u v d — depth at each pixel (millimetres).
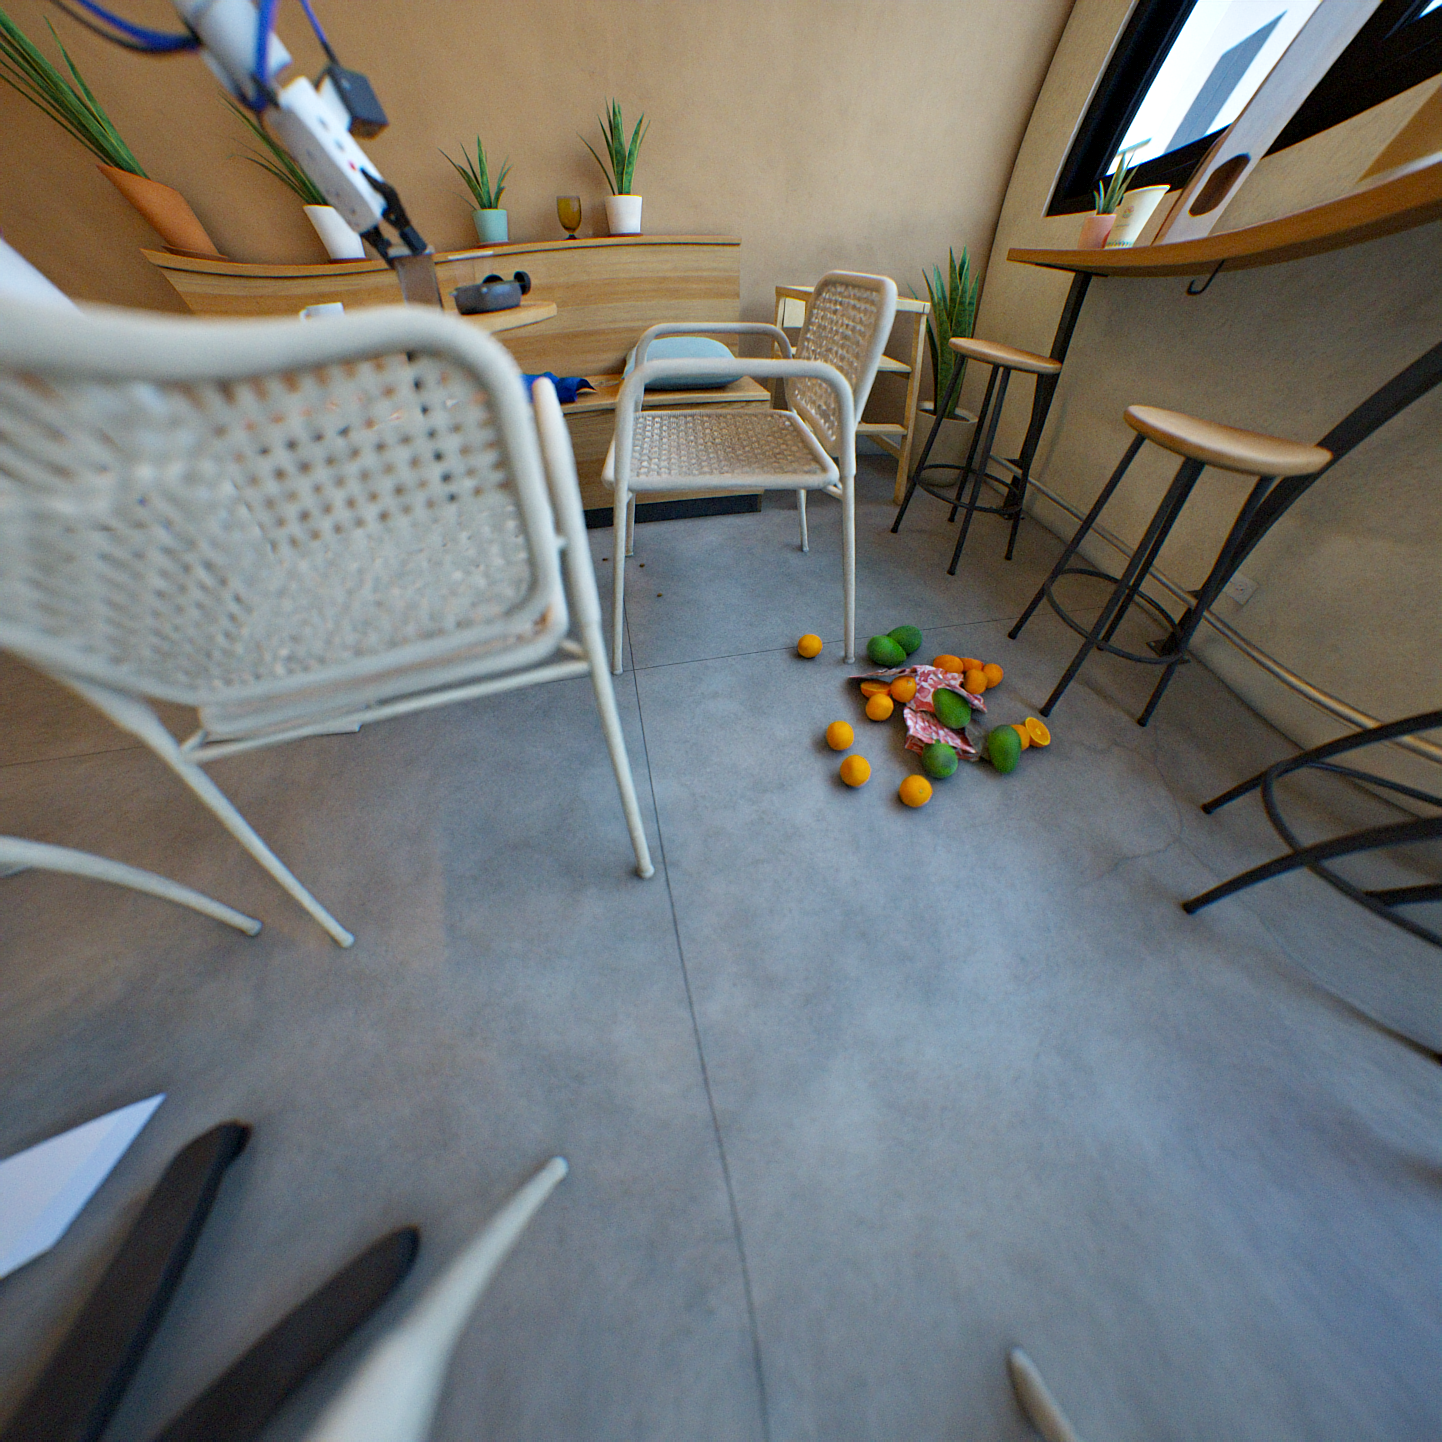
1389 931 720
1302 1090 570
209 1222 481
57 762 935
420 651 493
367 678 520
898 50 1248
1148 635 1341
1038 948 725
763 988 701
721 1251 464
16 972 656
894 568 1536
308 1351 405
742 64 1199
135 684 397
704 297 1558
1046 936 738
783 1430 398
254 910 724
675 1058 628
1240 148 838
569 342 1569
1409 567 852
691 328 1102
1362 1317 471
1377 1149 545
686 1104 584
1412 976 676
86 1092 559
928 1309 437
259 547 340
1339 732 955
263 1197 489
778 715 1093
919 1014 666
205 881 752
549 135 1215
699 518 1746
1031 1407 399
